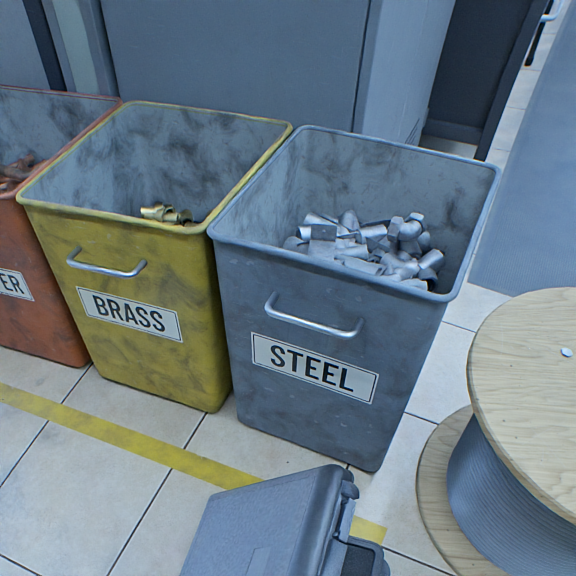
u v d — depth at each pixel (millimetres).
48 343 1041
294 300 656
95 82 835
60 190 768
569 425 611
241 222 689
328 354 716
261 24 676
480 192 701
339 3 621
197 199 941
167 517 927
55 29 785
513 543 751
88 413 1045
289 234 868
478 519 799
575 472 580
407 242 750
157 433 1010
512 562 791
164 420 1023
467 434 809
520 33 1062
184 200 955
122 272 697
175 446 992
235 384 888
